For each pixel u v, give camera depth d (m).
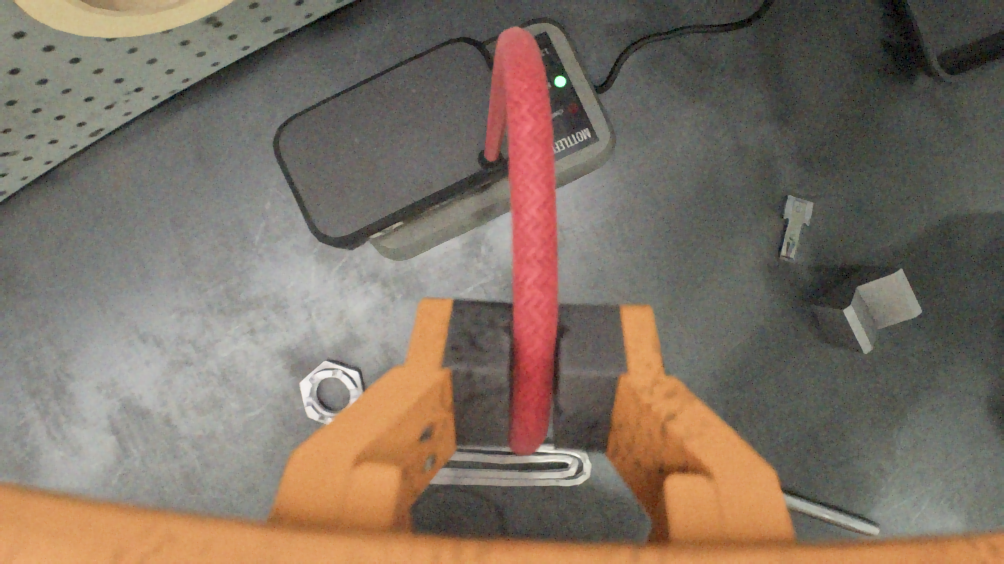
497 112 0.183
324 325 0.475
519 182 0.089
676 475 0.071
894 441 0.504
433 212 0.426
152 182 0.462
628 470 0.091
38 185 0.456
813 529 0.505
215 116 0.461
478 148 0.340
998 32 0.484
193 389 0.473
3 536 0.053
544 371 0.096
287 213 0.468
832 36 0.481
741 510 0.067
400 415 0.079
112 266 0.464
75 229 0.460
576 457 0.491
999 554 0.053
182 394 0.473
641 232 0.482
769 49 0.479
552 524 0.493
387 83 0.335
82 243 0.461
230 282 0.469
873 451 0.504
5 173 0.398
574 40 0.471
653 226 0.483
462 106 0.338
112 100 0.394
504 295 0.480
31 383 0.465
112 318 0.466
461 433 0.096
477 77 0.337
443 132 0.338
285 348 0.474
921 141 0.490
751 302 0.490
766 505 0.068
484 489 0.489
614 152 0.478
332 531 0.059
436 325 0.094
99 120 0.410
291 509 0.067
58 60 0.313
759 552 0.056
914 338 0.500
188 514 0.059
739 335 0.491
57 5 0.197
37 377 0.465
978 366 0.505
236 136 0.463
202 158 0.463
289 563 0.054
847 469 0.503
